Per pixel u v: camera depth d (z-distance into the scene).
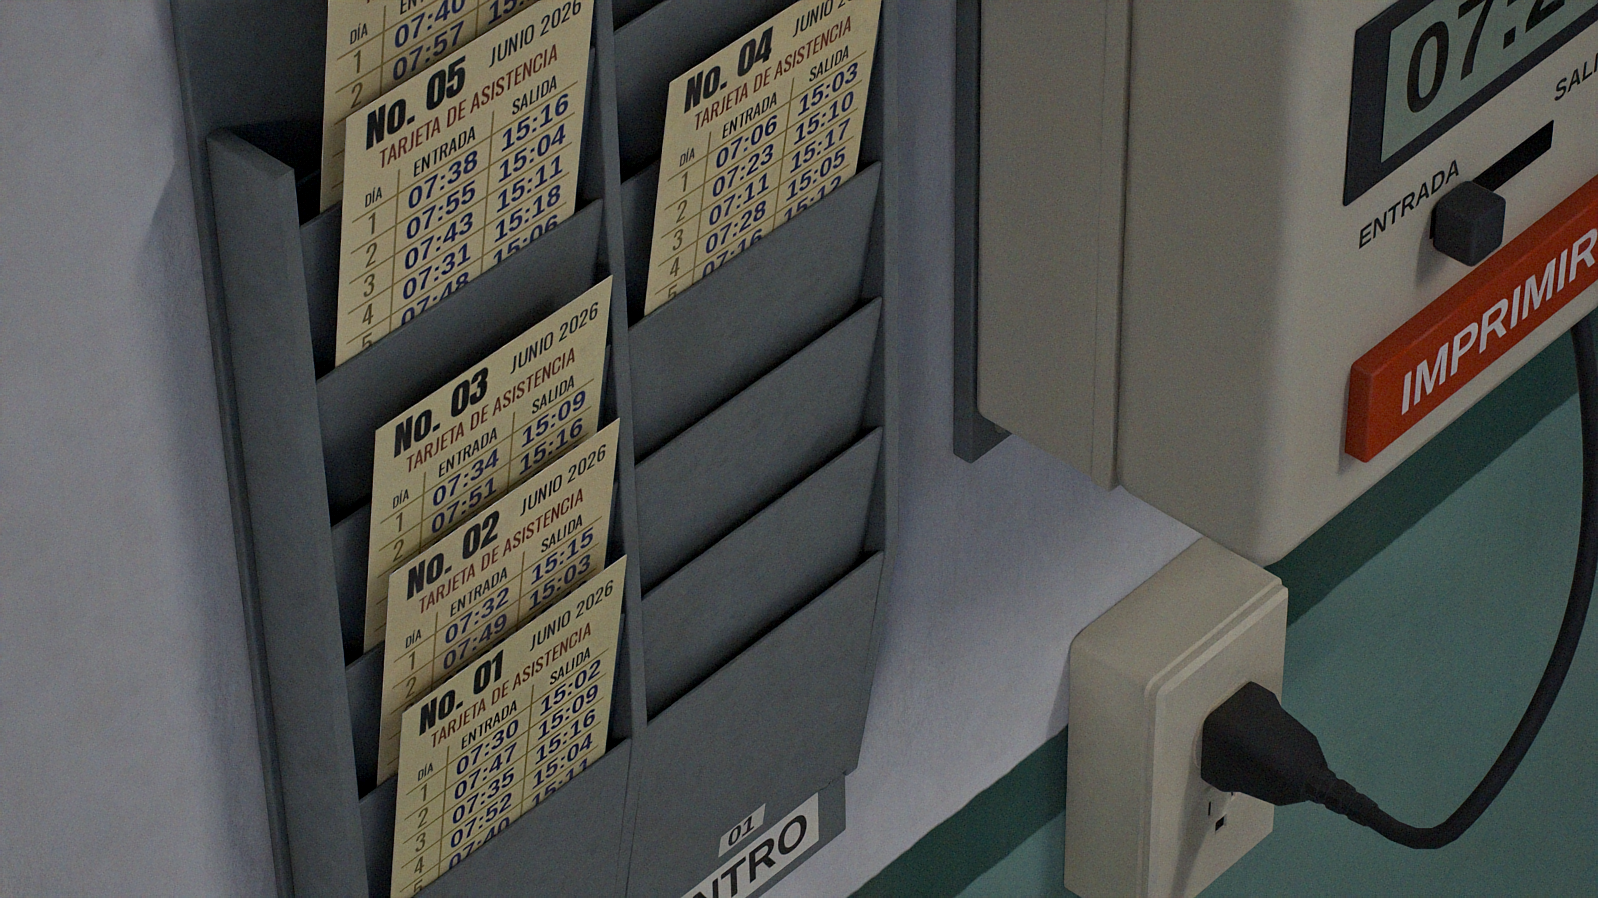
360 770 1.282
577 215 1.236
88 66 1.117
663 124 1.259
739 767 1.433
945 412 1.478
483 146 1.185
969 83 1.393
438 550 1.235
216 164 1.153
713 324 1.310
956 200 1.424
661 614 1.351
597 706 1.340
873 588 1.434
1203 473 1.405
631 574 1.326
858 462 1.395
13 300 1.133
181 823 1.272
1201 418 1.393
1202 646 1.600
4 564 1.172
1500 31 1.366
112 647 1.218
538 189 1.217
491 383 1.223
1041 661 1.593
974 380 1.463
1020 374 1.444
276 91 1.164
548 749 1.332
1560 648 1.571
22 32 1.096
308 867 1.301
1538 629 1.891
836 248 1.341
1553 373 1.799
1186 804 1.633
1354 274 1.367
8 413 1.149
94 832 1.246
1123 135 1.357
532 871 1.363
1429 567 1.790
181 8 1.125
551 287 1.246
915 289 1.434
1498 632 1.863
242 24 1.144
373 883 1.308
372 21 1.130
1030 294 1.421
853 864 1.557
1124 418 1.419
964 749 1.580
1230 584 1.621
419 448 1.213
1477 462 1.782
